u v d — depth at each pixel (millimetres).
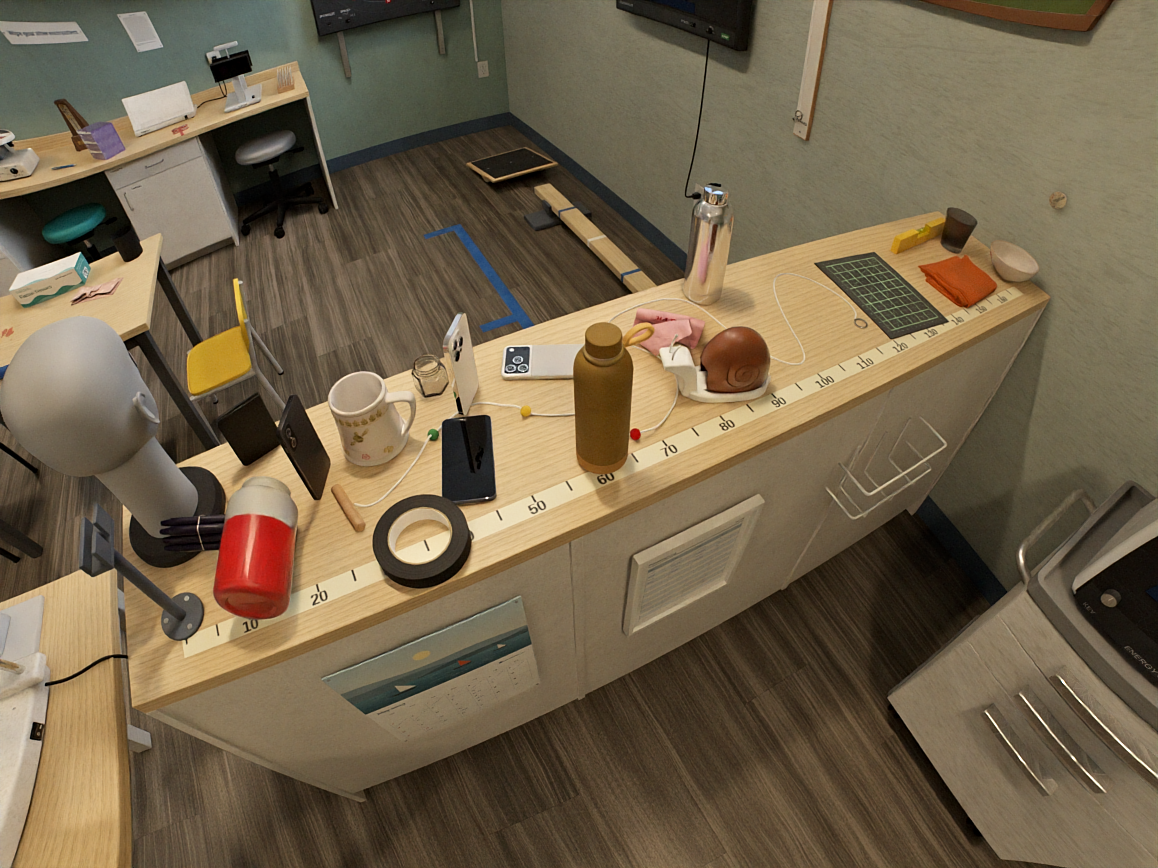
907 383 979
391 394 787
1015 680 890
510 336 985
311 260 2796
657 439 844
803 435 905
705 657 1555
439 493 793
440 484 802
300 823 1261
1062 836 872
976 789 1054
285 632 667
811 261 1123
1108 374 1026
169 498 692
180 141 2355
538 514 771
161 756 1336
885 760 1330
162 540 672
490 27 3194
